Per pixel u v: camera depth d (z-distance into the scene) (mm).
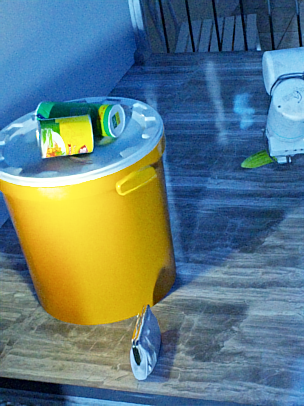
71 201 1788
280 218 2196
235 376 1750
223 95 2845
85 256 1861
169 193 2384
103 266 1878
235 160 2477
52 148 1811
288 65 2045
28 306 2057
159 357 1834
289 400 1670
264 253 2083
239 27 4170
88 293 1914
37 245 1885
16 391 1887
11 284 2143
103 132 1885
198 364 1797
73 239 1839
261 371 1749
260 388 1710
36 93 2537
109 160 1827
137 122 1956
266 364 1764
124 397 1777
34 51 2517
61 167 1835
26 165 1869
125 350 1870
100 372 1824
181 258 2121
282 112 1998
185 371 1785
